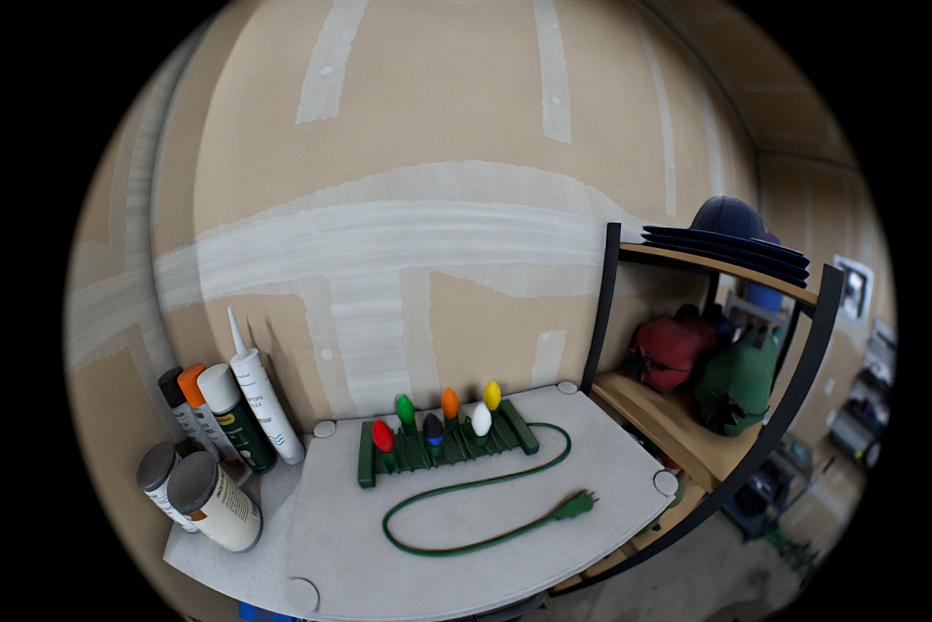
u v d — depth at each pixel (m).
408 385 0.398
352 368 0.353
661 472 0.250
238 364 0.207
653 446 0.622
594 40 0.204
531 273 0.391
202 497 0.087
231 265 0.219
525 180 0.324
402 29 0.143
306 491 0.221
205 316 0.219
